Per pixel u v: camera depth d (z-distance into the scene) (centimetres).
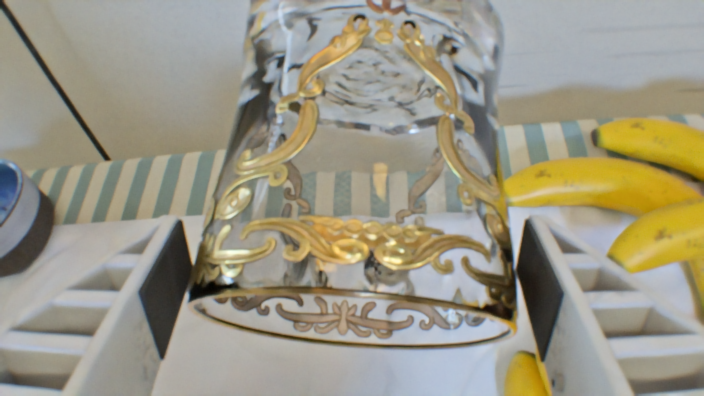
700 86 49.2
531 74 49.6
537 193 33.3
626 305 10.1
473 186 12.1
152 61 49.7
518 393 26.7
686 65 47.2
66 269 39.0
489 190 12.6
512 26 45.3
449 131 12.3
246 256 11.1
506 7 43.7
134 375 10.5
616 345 9.0
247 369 32.4
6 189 41.2
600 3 42.6
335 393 30.7
